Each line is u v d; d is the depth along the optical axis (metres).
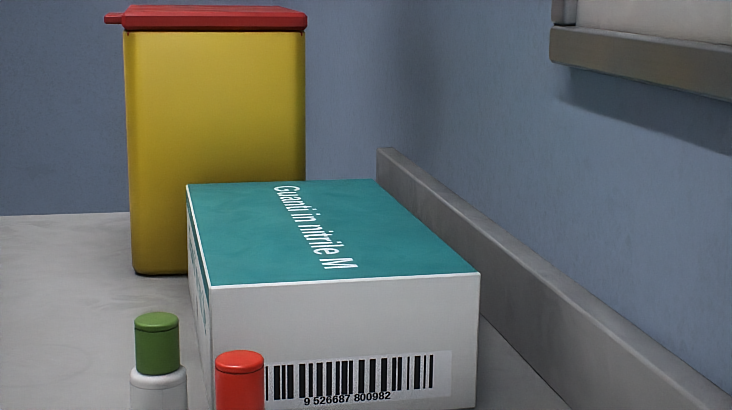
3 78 1.703
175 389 0.415
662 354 0.399
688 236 0.388
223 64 0.641
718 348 0.369
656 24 0.395
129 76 0.635
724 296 0.364
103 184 1.774
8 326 0.568
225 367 0.367
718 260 0.367
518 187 0.572
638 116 0.425
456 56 0.683
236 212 0.562
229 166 0.656
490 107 0.616
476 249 0.600
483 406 0.470
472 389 0.465
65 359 0.521
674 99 0.395
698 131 0.378
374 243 0.500
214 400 0.439
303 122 0.665
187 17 0.631
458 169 0.687
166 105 0.640
